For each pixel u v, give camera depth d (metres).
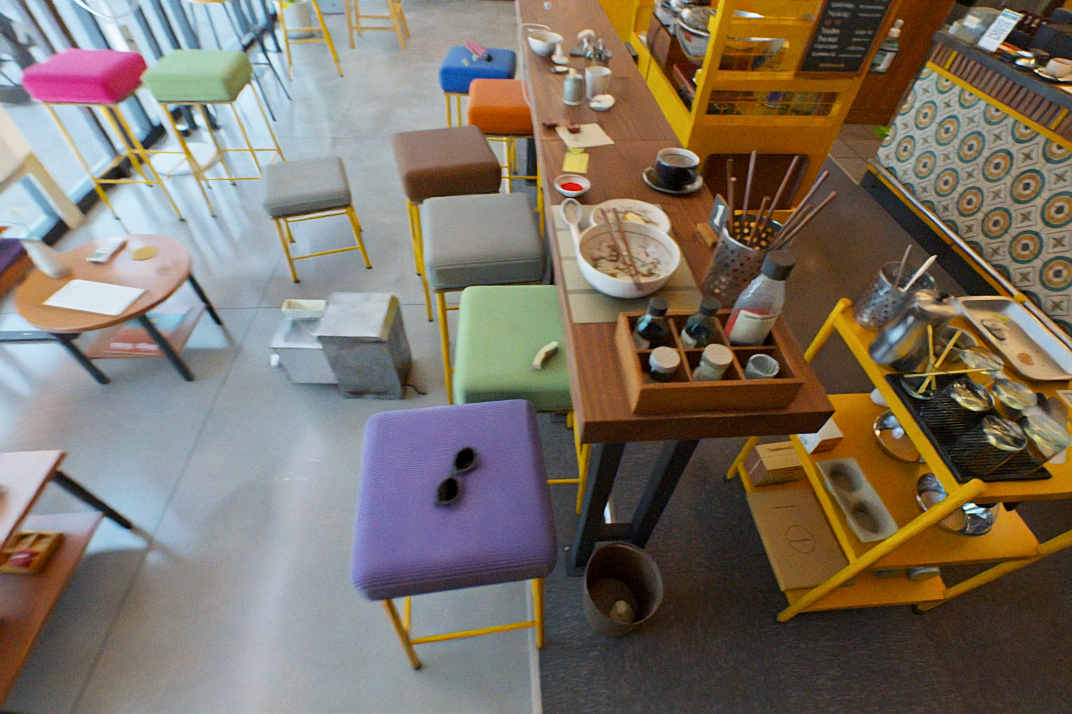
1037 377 1.029
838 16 1.534
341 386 1.944
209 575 1.534
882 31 1.585
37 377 2.017
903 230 3.018
